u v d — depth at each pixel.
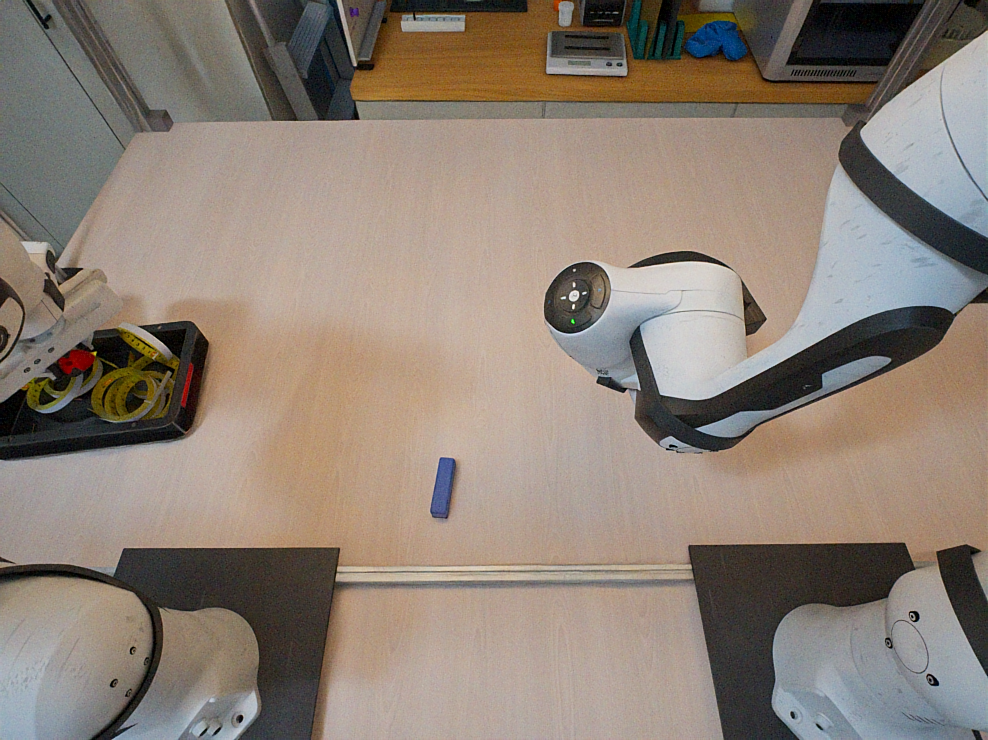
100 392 0.785
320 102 1.899
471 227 1.068
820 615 0.602
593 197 1.115
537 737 0.613
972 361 0.890
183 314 0.952
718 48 1.383
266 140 1.228
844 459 0.796
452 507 0.760
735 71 1.377
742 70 1.379
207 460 0.800
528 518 0.751
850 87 1.336
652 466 0.792
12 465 0.797
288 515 0.755
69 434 0.762
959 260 0.258
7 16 1.294
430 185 1.138
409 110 1.397
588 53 1.373
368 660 0.656
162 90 1.452
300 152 1.203
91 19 1.060
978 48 0.238
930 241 0.259
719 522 0.747
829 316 0.312
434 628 0.675
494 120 1.265
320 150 1.206
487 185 1.138
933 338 0.295
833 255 0.305
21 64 1.394
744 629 0.649
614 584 0.703
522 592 0.698
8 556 0.725
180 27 1.314
